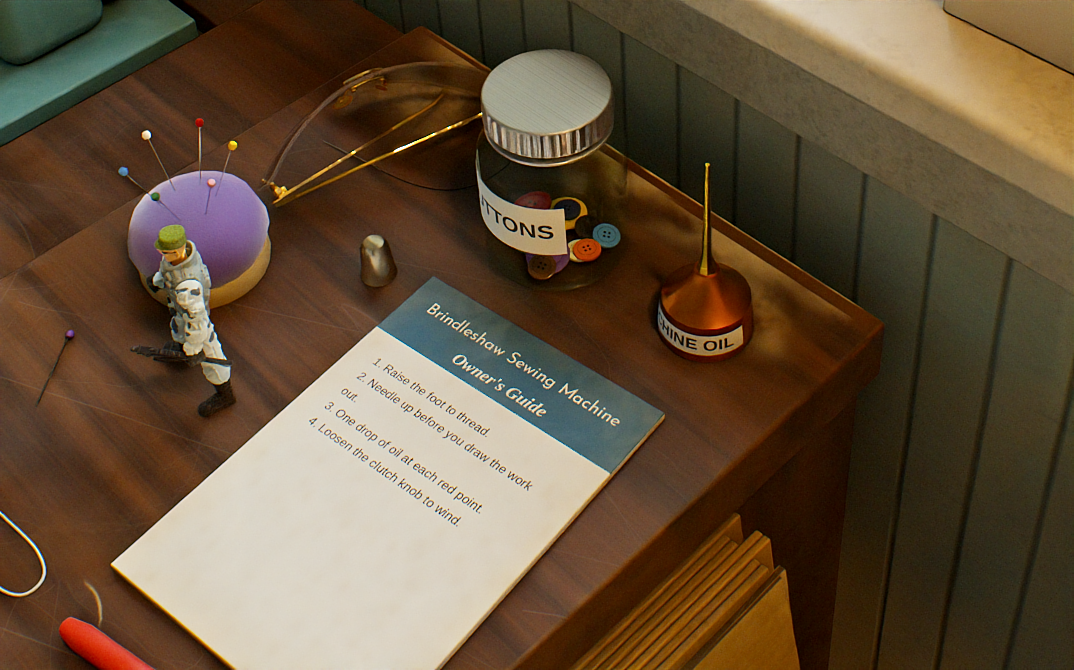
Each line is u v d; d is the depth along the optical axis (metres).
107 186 0.859
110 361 0.738
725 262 0.770
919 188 0.726
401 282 0.770
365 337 0.738
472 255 0.782
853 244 0.811
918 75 0.628
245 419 0.707
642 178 0.820
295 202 0.817
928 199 0.725
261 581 0.637
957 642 0.917
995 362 0.772
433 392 0.710
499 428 0.693
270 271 0.779
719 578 0.689
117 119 0.904
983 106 0.612
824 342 0.728
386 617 0.622
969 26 0.651
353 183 0.827
